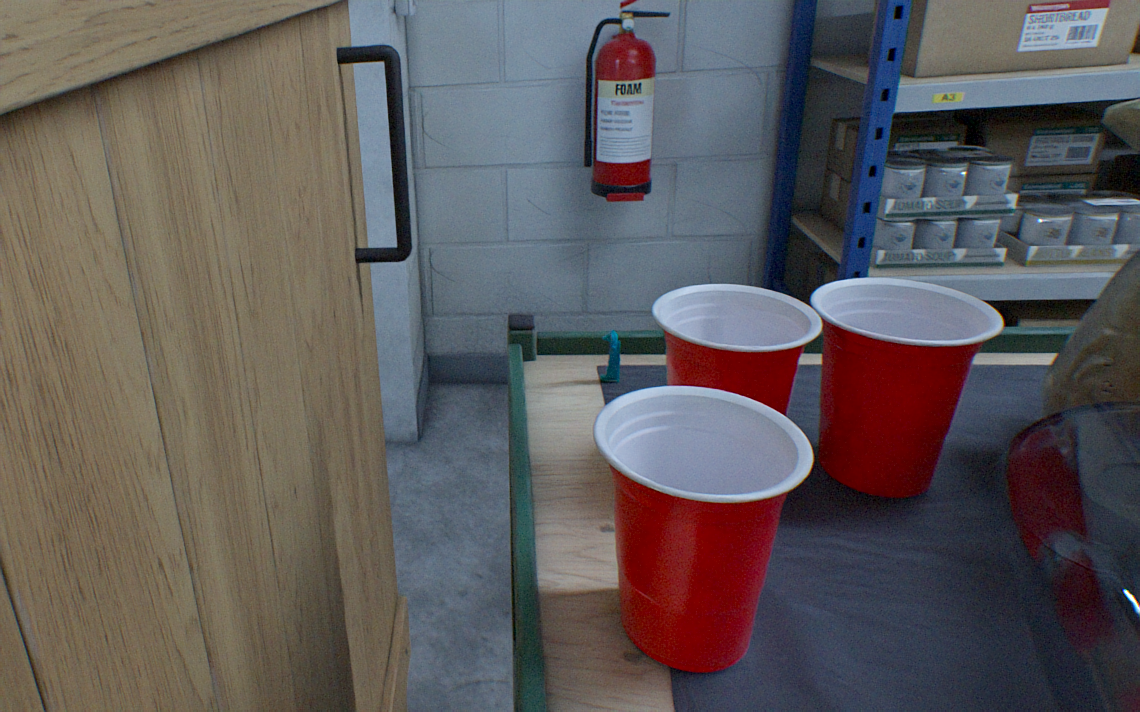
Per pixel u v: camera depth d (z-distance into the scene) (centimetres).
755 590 37.6
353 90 100.2
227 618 51.0
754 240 220.8
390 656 119.0
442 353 247.5
